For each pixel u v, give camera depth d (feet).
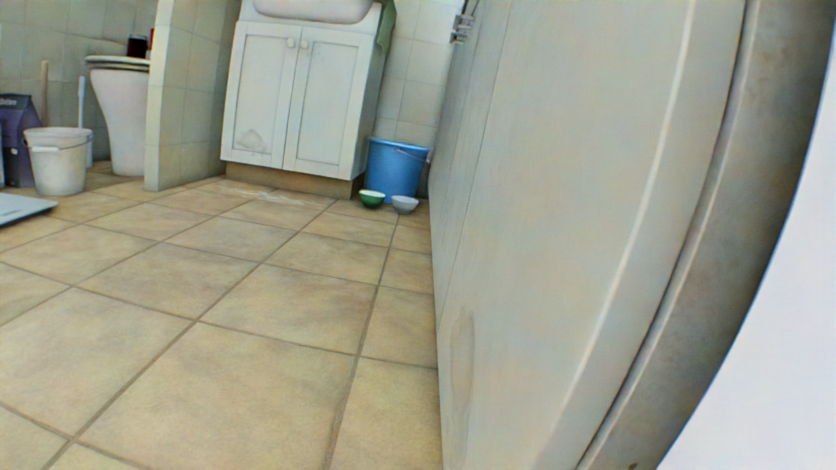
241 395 1.294
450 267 1.370
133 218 2.725
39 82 3.152
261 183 4.805
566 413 0.347
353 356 1.709
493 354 0.620
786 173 0.262
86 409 0.980
